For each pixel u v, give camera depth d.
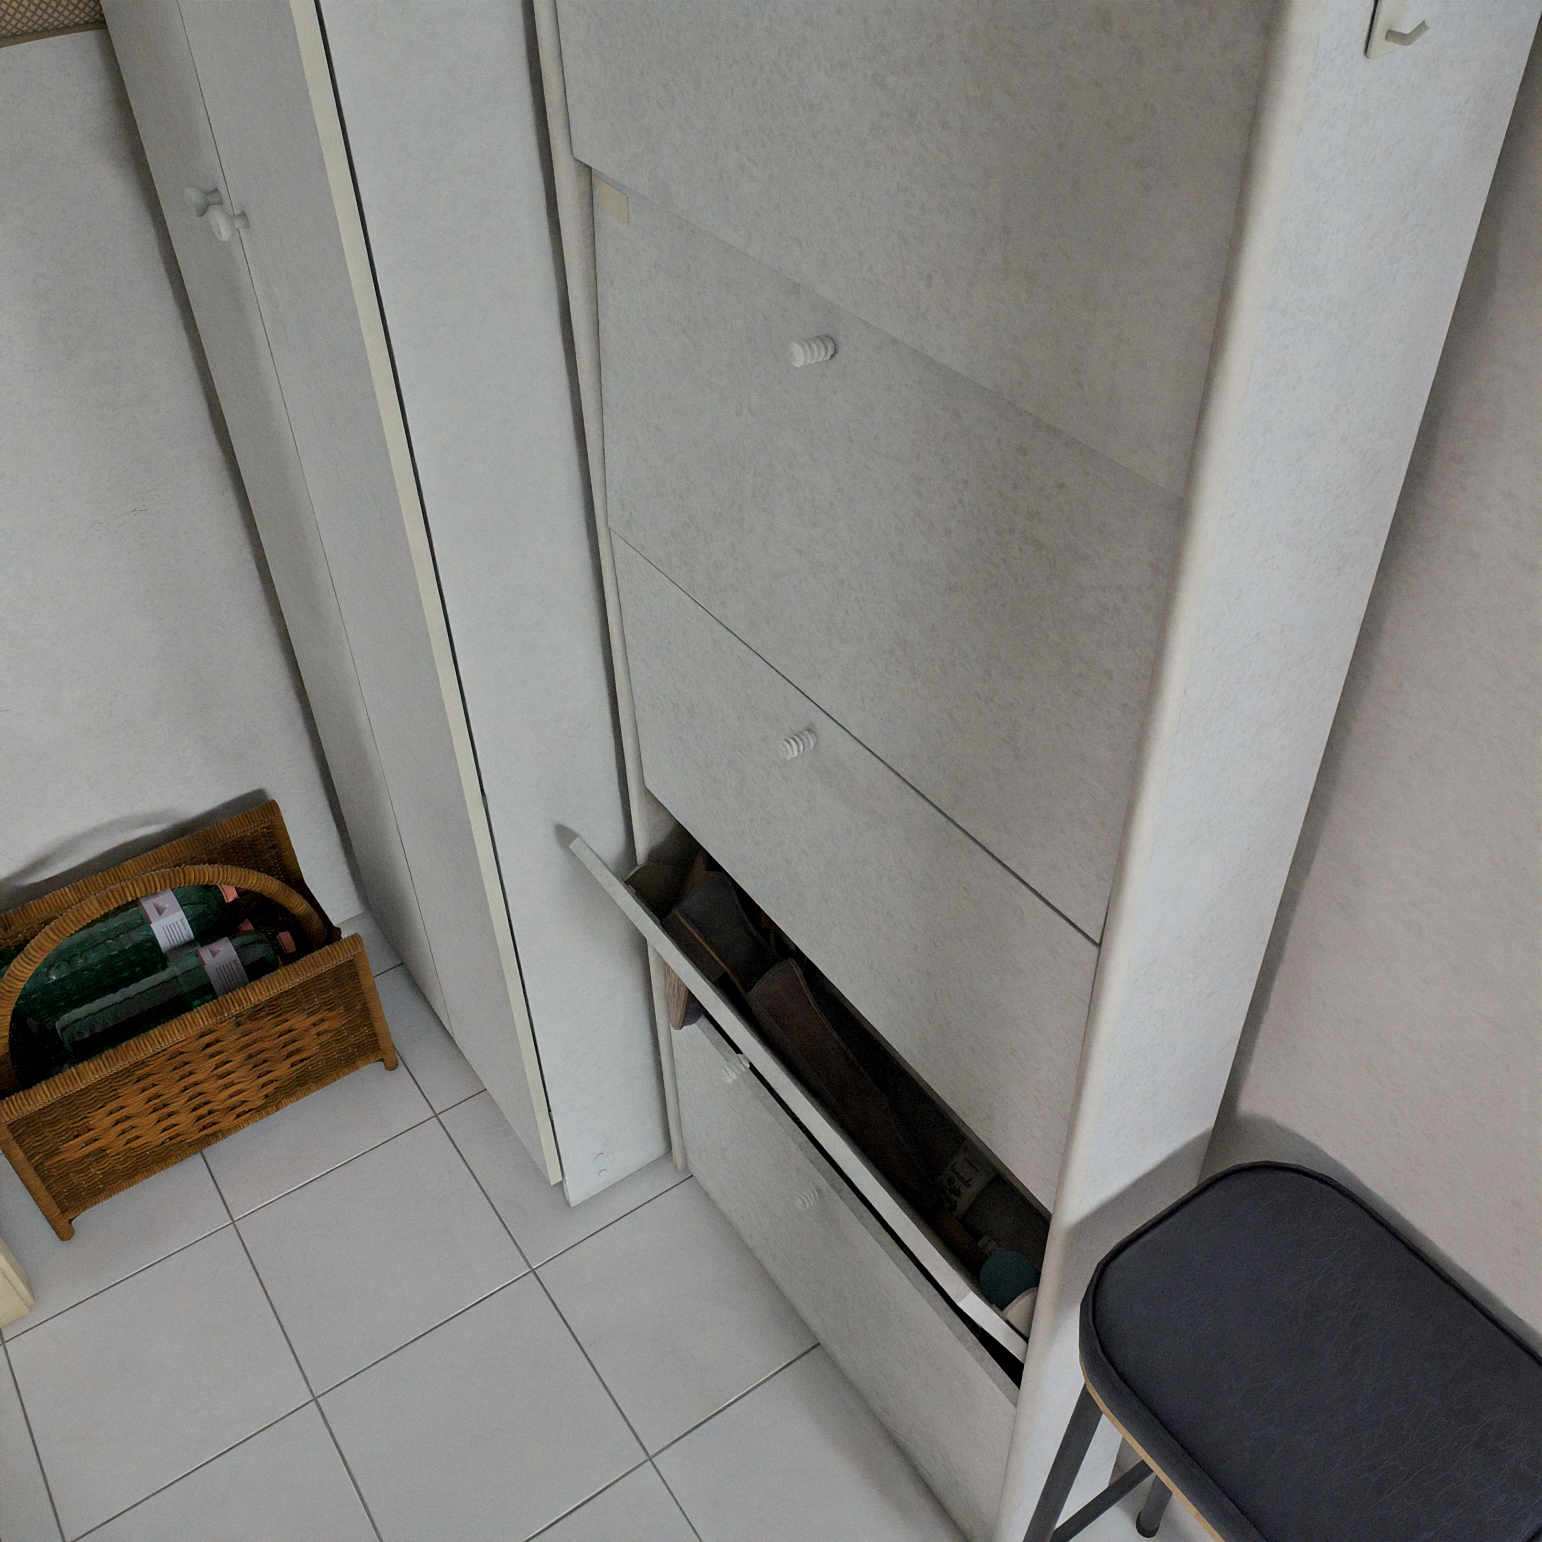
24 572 1.819
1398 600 0.907
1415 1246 1.114
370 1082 2.184
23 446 1.737
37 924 2.022
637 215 1.123
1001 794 0.985
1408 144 0.652
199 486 1.888
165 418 1.815
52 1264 1.970
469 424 1.264
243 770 2.161
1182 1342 1.055
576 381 1.303
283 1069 2.063
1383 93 0.624
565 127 1.129
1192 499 0.720
